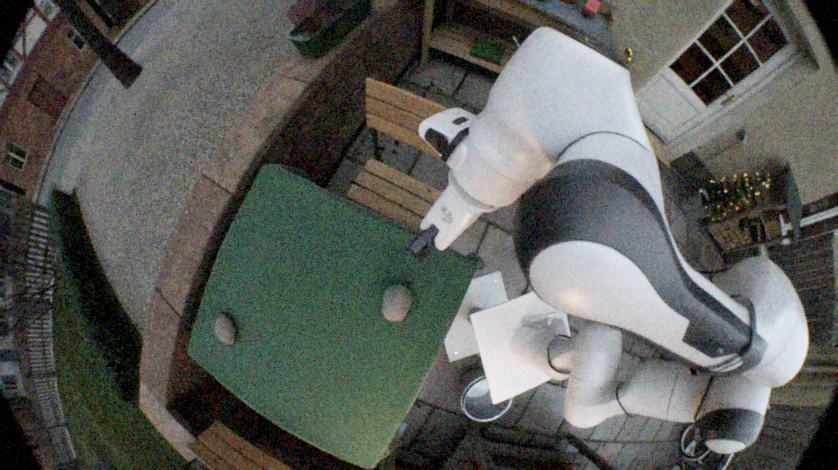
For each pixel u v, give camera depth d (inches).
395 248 28.76
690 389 6.86
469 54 61.68
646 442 45.41
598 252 3.63
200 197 29.77
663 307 3.35
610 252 3.50
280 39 73.49
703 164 55.91
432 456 47.01
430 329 26.97
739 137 33.85
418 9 52.79
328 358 25.72
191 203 29.50
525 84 5.63
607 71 4.16
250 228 28.40
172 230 55.95
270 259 27.77
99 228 52.89
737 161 40.25
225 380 23.48
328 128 49.87
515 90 5.97
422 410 50.07
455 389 51.52
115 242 52.76
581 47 4.09
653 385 9.41
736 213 45.21
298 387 24.62
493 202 9.51
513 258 58.66
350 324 26.73
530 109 5.91
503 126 6.92
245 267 27.35
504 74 6.28
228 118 64.72
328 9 31.52
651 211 3.17
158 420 20.21
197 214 29.20
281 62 70.27
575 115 5.42
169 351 24.18
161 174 59.69
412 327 26.99
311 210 29.26
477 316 28.91
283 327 26.15
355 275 27.93
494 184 8.61
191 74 70.29
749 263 3.40
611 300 3.83
